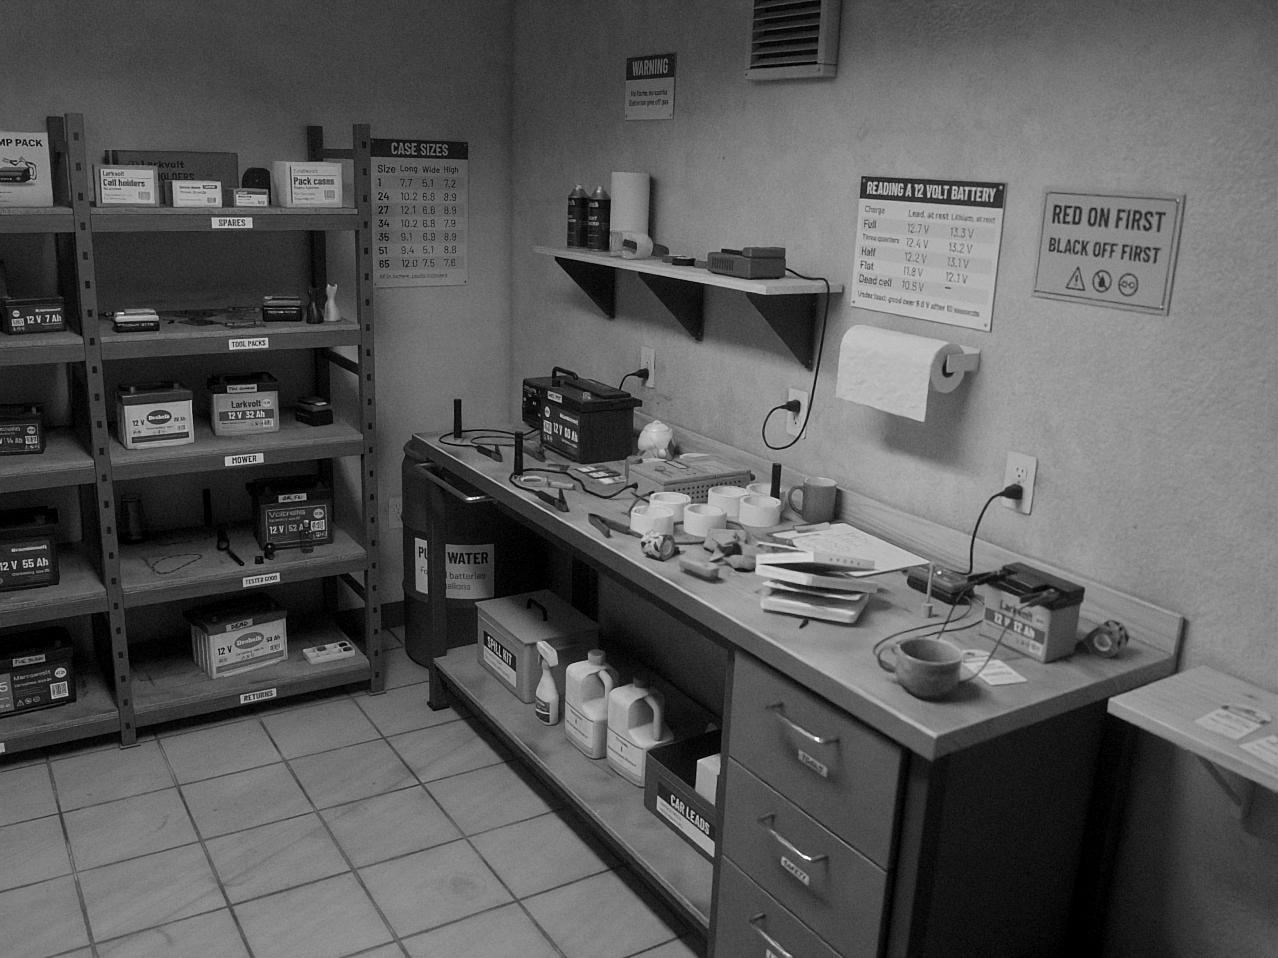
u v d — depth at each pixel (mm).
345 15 3622
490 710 3256
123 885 2692
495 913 2658
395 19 3710
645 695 2870
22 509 3242
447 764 3309
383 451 4064
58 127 3228
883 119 2505
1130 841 2162
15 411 3078
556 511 2726
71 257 3331
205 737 3400
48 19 3185
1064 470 2203
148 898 2650
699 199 3121
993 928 2064
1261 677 1904
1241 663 1932
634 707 2865
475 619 3828
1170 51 1916
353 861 2831
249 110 3539
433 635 3560
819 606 2116
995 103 2242
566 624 3377
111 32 3279
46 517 3212
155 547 3543
